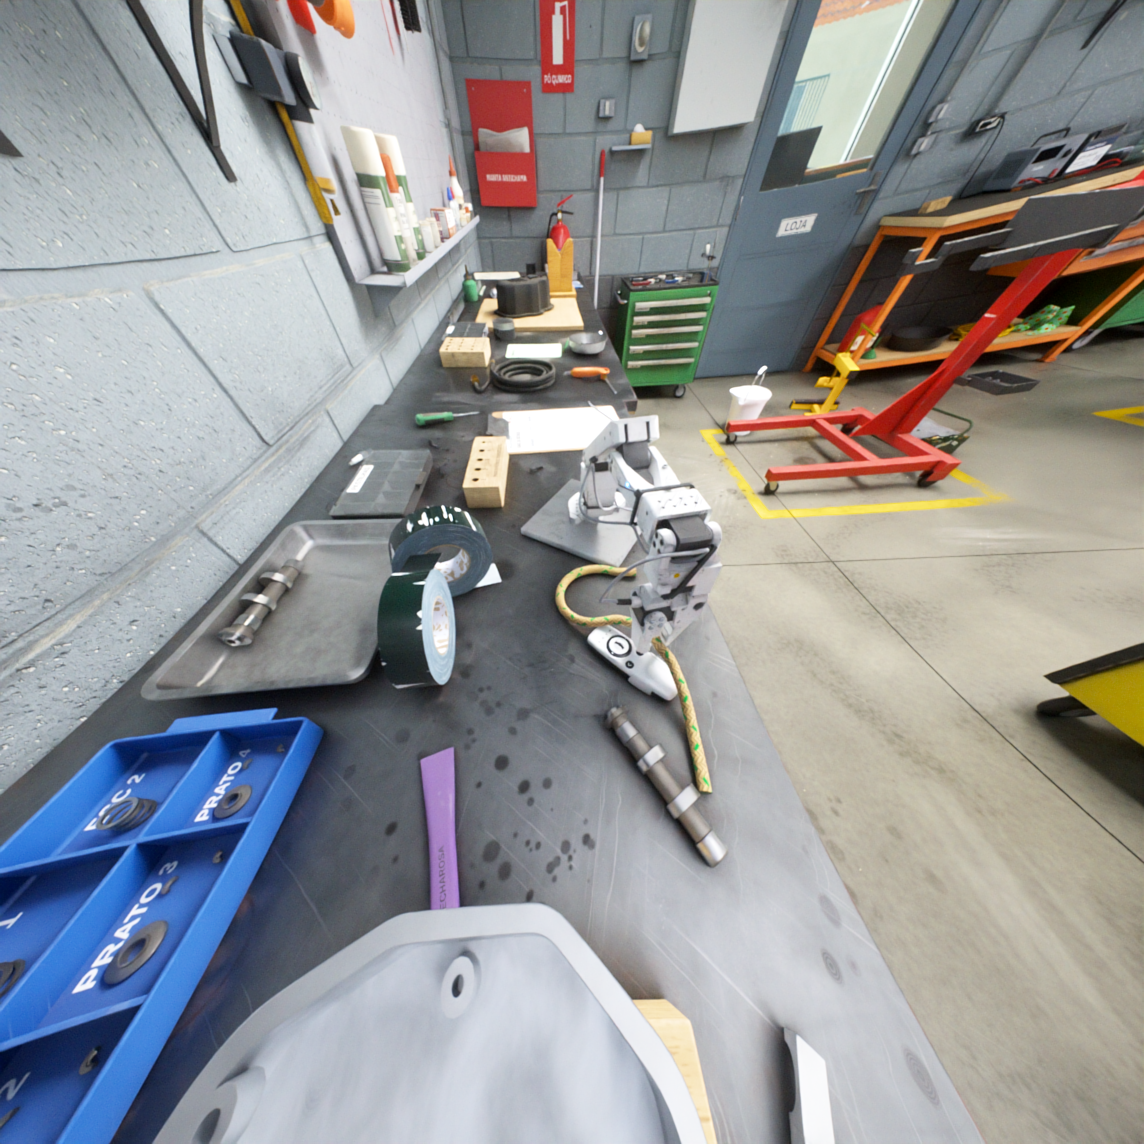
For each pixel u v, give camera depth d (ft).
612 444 1.196
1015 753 4.046
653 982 0.864
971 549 6.063
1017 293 6.212
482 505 2.095
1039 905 3.332
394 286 2.999
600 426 2.830
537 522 1.935
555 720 1.238
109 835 1.081
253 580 1.582
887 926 3.157
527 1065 0.525
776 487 7.138
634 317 9.105
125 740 1.139
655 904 0.938
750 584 5.594
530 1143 0.498
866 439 8.637
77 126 1.534
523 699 1.290
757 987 0.868
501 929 0.513
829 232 9.759
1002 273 10.321
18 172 1.369
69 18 1.610
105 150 1.590
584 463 1.617
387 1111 0.514
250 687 1.227
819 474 6.932
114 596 1.386
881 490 7.239
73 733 1.280
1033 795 3.815
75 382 1.360
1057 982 3.096
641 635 1.181
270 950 0.921
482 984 0.563
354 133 2.814
